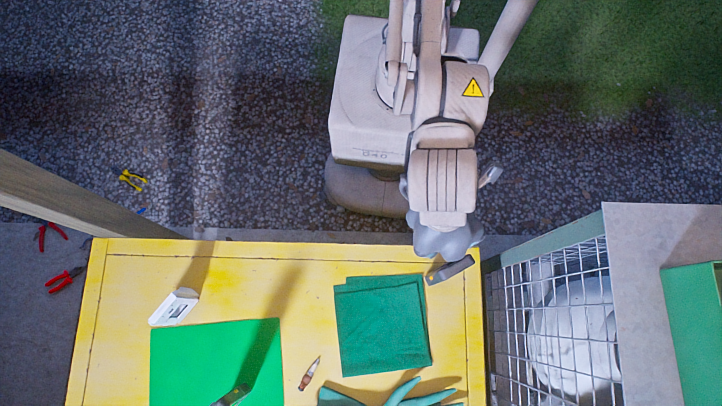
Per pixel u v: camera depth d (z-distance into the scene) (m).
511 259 1.010
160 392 0.922
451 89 0.472
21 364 1.773
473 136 0.484
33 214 1.047
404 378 0.934
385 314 0.963
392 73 0.442
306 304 0.972
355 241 1.906
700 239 0.592
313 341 0.952
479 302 0.974
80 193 1.117
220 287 0.980
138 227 1.423
